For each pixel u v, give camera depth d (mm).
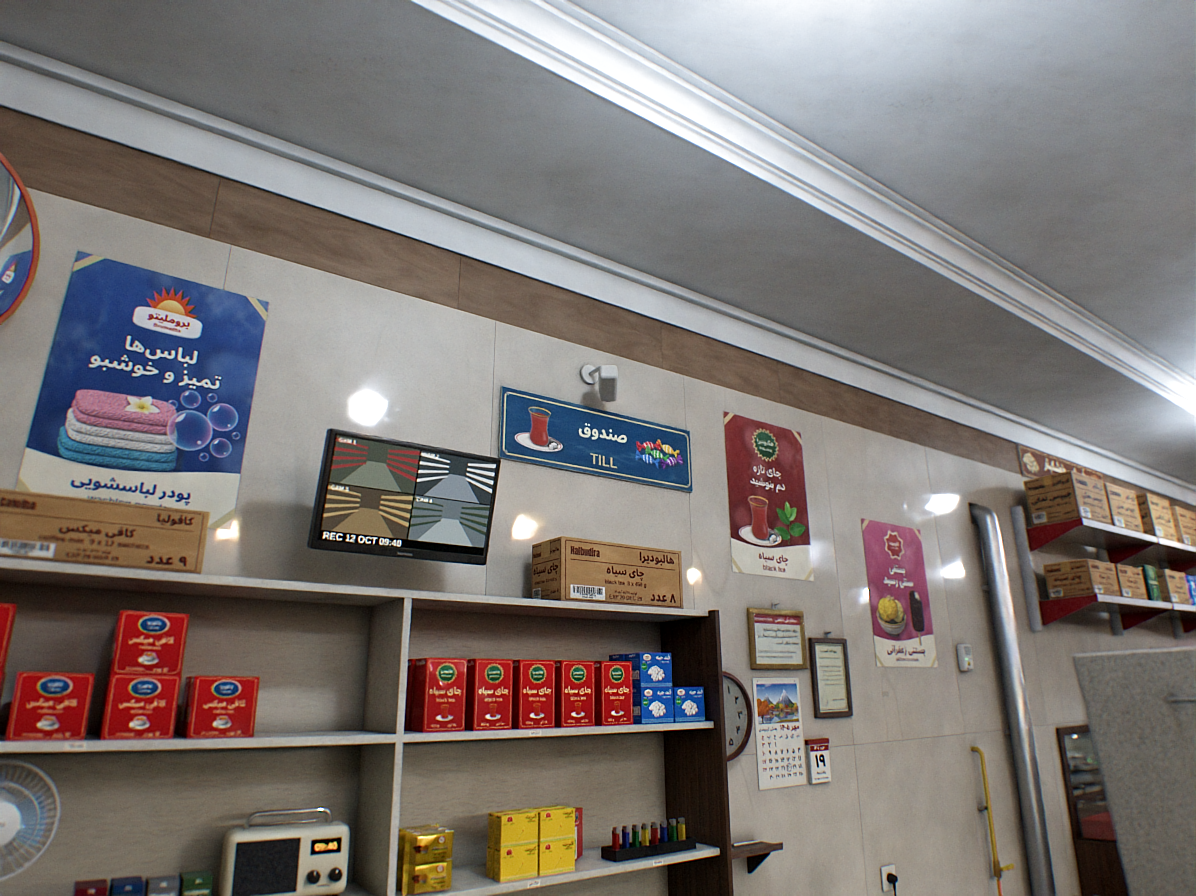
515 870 1814
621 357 2780
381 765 1760
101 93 1926
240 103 2028
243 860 1545
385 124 2122
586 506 2511
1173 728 1348
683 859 2073
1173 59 2063
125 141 1937
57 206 1812
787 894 2569
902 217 2747
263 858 1565
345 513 1807
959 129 2354
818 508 3213
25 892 1437
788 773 2714
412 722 1846
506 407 2420
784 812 2659
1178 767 1339
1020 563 4115
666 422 2826
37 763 1506
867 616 3217
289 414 2020
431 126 2133
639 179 2373
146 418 1810
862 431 3556
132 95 1949
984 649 3687
